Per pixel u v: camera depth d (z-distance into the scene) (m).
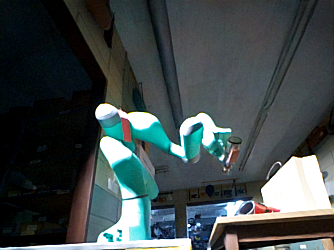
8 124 1.137
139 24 1.054
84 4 0.750
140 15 1.015
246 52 1.228
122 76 1.108
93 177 0.719
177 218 3.457
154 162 2.576
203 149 2.321
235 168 2.876
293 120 1.886
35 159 1.067
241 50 1.214
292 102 1.658
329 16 1.060
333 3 1.005
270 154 2.516
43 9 0.972
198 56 1.238
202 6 0.991
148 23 1.051
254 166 2.841
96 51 0.821
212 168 2.838
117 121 0.501
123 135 0.546
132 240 0.376
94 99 0.847
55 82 1.367
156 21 0.937
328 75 1.418
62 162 1.019
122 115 0.507
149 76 1.357
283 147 2.364
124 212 0.414
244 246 1.608
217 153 0.436
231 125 1.914
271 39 1.160
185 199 3.546
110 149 0.483
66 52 1.176
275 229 0.510
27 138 1.285
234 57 1.255
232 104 1.647
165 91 1.486
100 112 0.470
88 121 0.810
